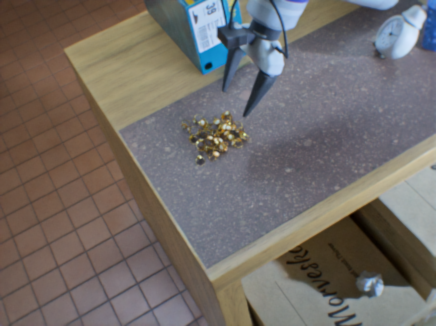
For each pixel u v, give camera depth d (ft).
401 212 3.777
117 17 9.026
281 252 3.252
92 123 7.602
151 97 4.010
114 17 9.035
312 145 3.517
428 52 3.878
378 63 3.882
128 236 6.383
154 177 3.542
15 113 7.952
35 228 6.643
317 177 3.360
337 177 3.339
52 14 9.341
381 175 3.309
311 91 3.809
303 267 4.063
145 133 3.790
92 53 4.420
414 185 3.896
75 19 9.170
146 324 5.690
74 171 7.111
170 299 5.830
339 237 4.170
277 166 3.455
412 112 3.566
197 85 4.018
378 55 3.931
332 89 3.792
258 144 3.586
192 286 4.752
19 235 6.614
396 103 3.632
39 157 7.351
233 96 3.887
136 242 6.317
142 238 6.339
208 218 3.291
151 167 3.597
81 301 5.958
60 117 7.766
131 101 4.015
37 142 7.529
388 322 3.724
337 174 3.353
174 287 5.901
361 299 3.851
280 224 3.195
